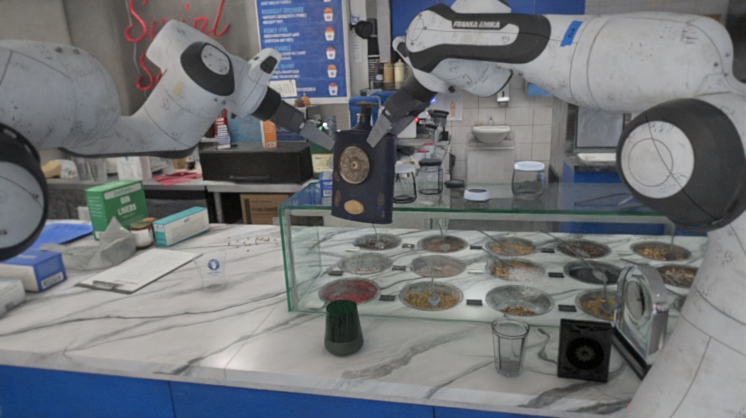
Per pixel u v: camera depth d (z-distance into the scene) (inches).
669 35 18.76
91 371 46.90
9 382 49.62
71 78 19.58
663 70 18.85
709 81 18.49
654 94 19.58
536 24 22.68
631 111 21.41
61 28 136.47
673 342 20.10
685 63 18.41
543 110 213.75
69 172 128.09
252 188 110.41
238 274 60.44
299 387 42.75
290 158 108.03
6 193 15.13
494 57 24.24
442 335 45.26
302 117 33.93
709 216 16.91
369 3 230.98
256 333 46.88
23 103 17.86
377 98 104.13
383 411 41.91
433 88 34.24
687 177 16.37
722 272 17.72
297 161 107.91
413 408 41.25
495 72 29.64
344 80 127.56
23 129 18.10
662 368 20.29
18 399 50.06
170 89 28.13
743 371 17.62
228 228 77.97
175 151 30.23
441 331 45.93
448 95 219.44
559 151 142.70
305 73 129.00
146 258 66.33
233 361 42.55
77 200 120.46
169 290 56.80
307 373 40.48
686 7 193.07
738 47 180.39
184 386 45.37
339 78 127.66
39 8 129.61
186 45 29.46
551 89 23.73
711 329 18.17
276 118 34.03
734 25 183.52
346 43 125.05
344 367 41.08
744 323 17.31
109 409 48.00
